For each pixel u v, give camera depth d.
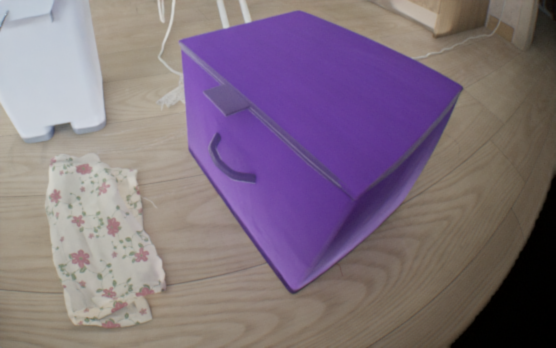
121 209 0.399
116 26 1.232
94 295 0.294
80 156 0.567
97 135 0.623
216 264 0.343
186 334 0.256
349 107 0.261
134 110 0.694
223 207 0.430
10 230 0.407
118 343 0.247
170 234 0.397
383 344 0.159
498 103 0.450
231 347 0.231
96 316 0.273
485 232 0.208
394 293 0.224
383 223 0.333
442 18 0.792
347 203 0.183
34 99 0.559
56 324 0.267
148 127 0.633
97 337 0.254
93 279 0.317
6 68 0.514
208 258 0.354
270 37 0.427
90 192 0.446
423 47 0.787
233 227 0.395
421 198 0.344
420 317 0.163
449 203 0.307
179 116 0.656
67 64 0.541
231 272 0.329
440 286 0.188
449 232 0.261
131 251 0.348
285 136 0.244
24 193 0.482
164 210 0.438
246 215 0.364
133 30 1.169
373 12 1.111
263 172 0.299
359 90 0.282
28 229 0.411
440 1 0.762
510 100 0.434
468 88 0.548
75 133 0.634
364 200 0.190
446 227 0.272
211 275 0.329
